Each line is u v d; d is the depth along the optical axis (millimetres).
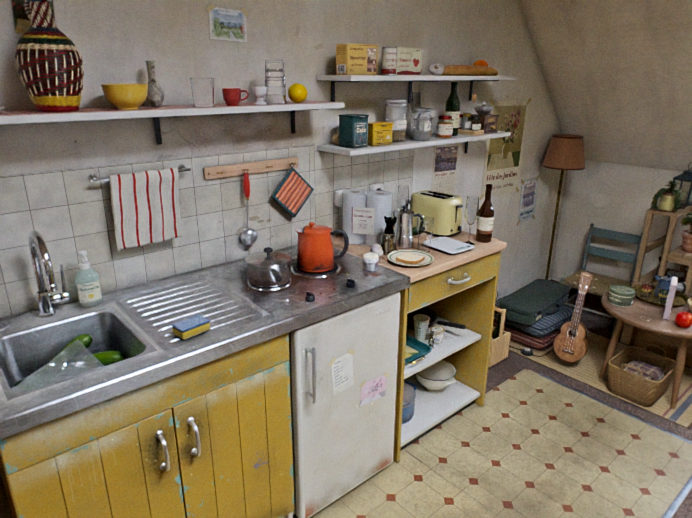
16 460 1200
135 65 1686
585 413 2619
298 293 1802
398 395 2167
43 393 1233
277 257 1845
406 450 2355
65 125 1598
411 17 2422
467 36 2714
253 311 1678
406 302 2020
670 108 2928
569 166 3327
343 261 2112
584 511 2031
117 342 1664
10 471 1197
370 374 1976
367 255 1998
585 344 2916
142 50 1688
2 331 1528
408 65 2241
